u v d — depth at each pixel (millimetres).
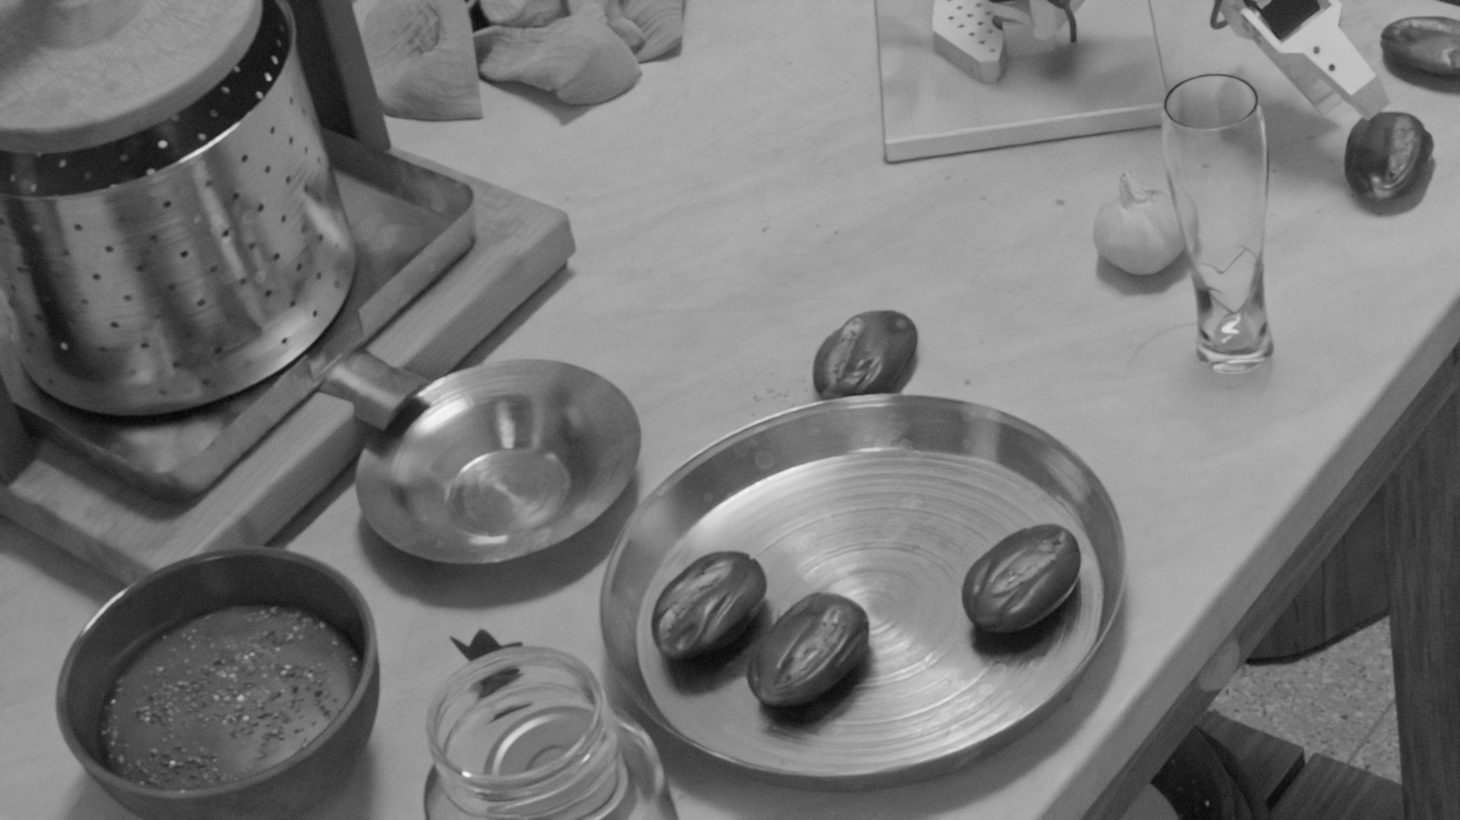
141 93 1446
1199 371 1588
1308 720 2526
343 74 1658
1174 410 1566
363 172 1680
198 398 1532
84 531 1474
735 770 1376
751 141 1765
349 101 1669
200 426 1528
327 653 1385
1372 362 1586
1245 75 1785
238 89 1646
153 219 1464
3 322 1603
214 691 1357
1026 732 1392
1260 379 1581
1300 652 2587
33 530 1511
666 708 1417
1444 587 1944
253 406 1501
